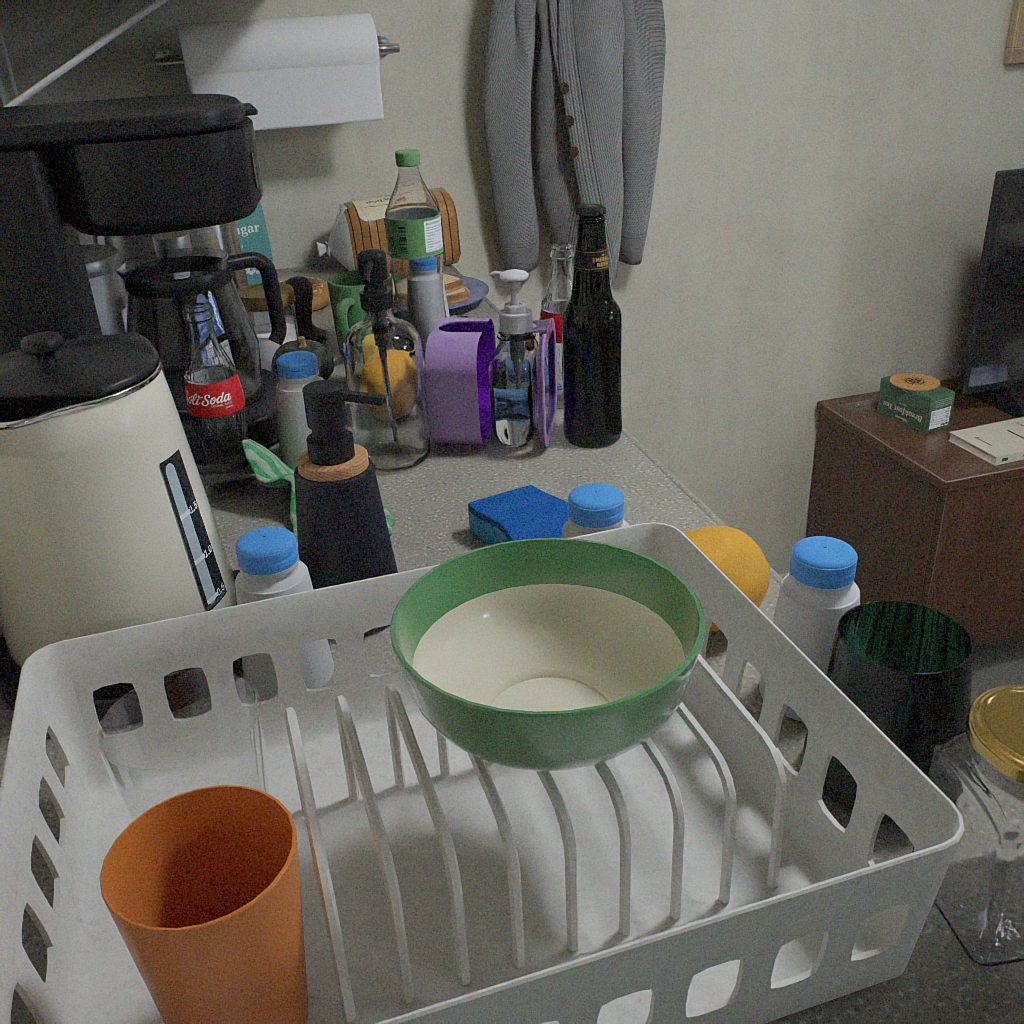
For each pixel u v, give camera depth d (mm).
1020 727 455
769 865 514
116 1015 473
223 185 919
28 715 535
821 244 2013
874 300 2109
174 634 594
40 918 465
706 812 570
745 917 395
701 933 391
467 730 440
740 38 1784
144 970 403
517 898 463
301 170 1664
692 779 593
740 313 2028
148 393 630
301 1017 450
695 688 651
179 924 458
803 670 534
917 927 449
